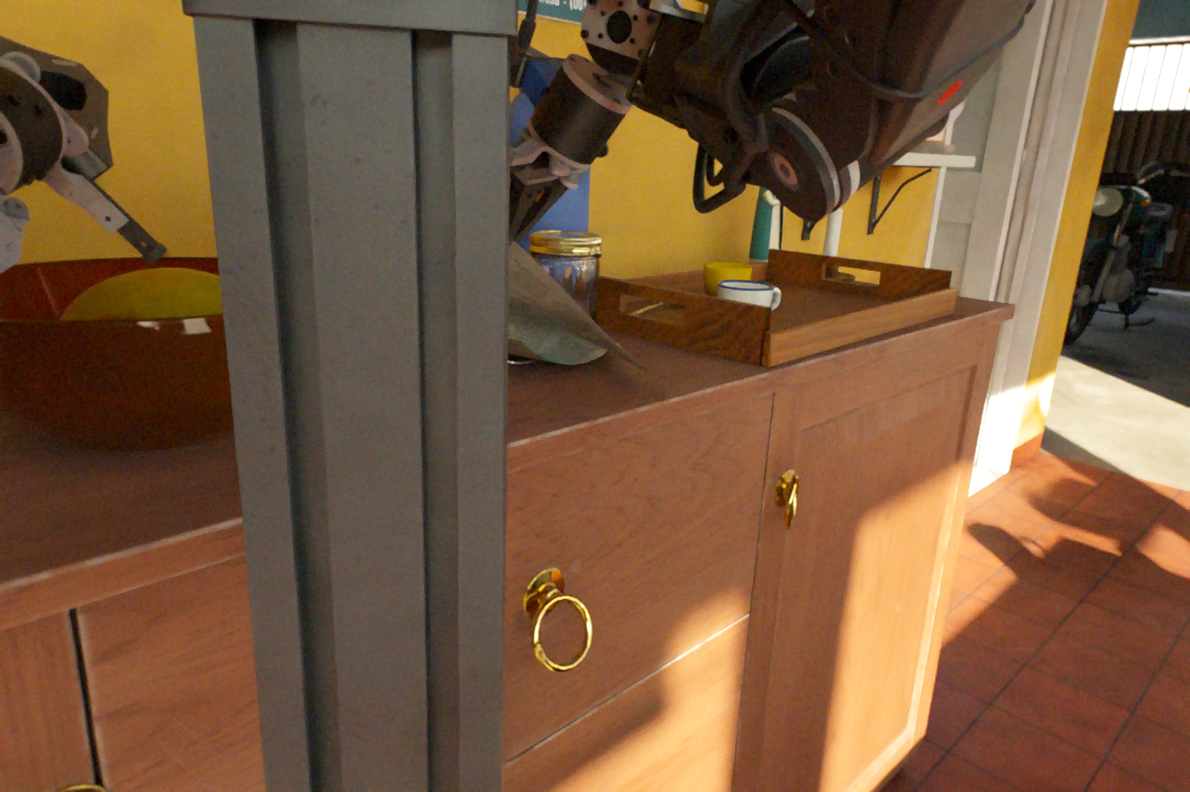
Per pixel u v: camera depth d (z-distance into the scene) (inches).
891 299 44.56
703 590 30.81
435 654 8.35
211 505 17.12
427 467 7.75
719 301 31.09
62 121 15.76
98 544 15.35
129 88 28.79
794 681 38.61
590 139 22.22
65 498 17.19
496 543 7.66
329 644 8.20
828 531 37.43
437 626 8.26
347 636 7.79
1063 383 161.23
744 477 31.00
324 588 8.01
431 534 7.95
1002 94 103.24
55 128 15.46
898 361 38.37
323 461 7.63
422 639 7.88
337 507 7.40
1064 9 98.24
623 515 26.25
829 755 43.93
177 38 29.47
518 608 23.75
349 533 7.49
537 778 26.28
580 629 26.05
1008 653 71.13
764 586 34.19
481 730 8.25
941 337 40.09
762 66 15.82
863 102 12.23
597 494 25.07
